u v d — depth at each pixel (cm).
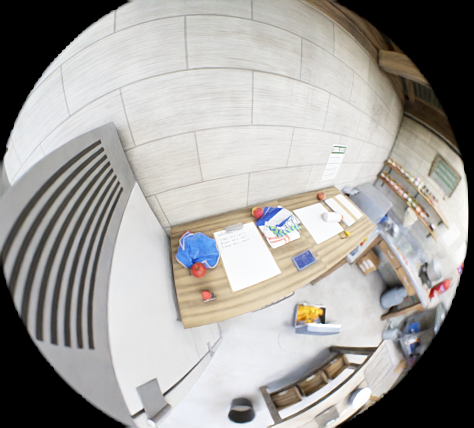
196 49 20.3
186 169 51.1
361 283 143.9
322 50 21.8
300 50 23.4
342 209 74.8
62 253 8.7
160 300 35.7
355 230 63.5
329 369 60.8
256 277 50.3
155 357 17.4
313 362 83.0
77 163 13.4
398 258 82.3
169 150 43.1
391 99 37.9
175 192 56.6
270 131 50.1
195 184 57.5
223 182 61.9
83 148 14.6
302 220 70.9
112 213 24.9
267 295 45.4
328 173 82.8
